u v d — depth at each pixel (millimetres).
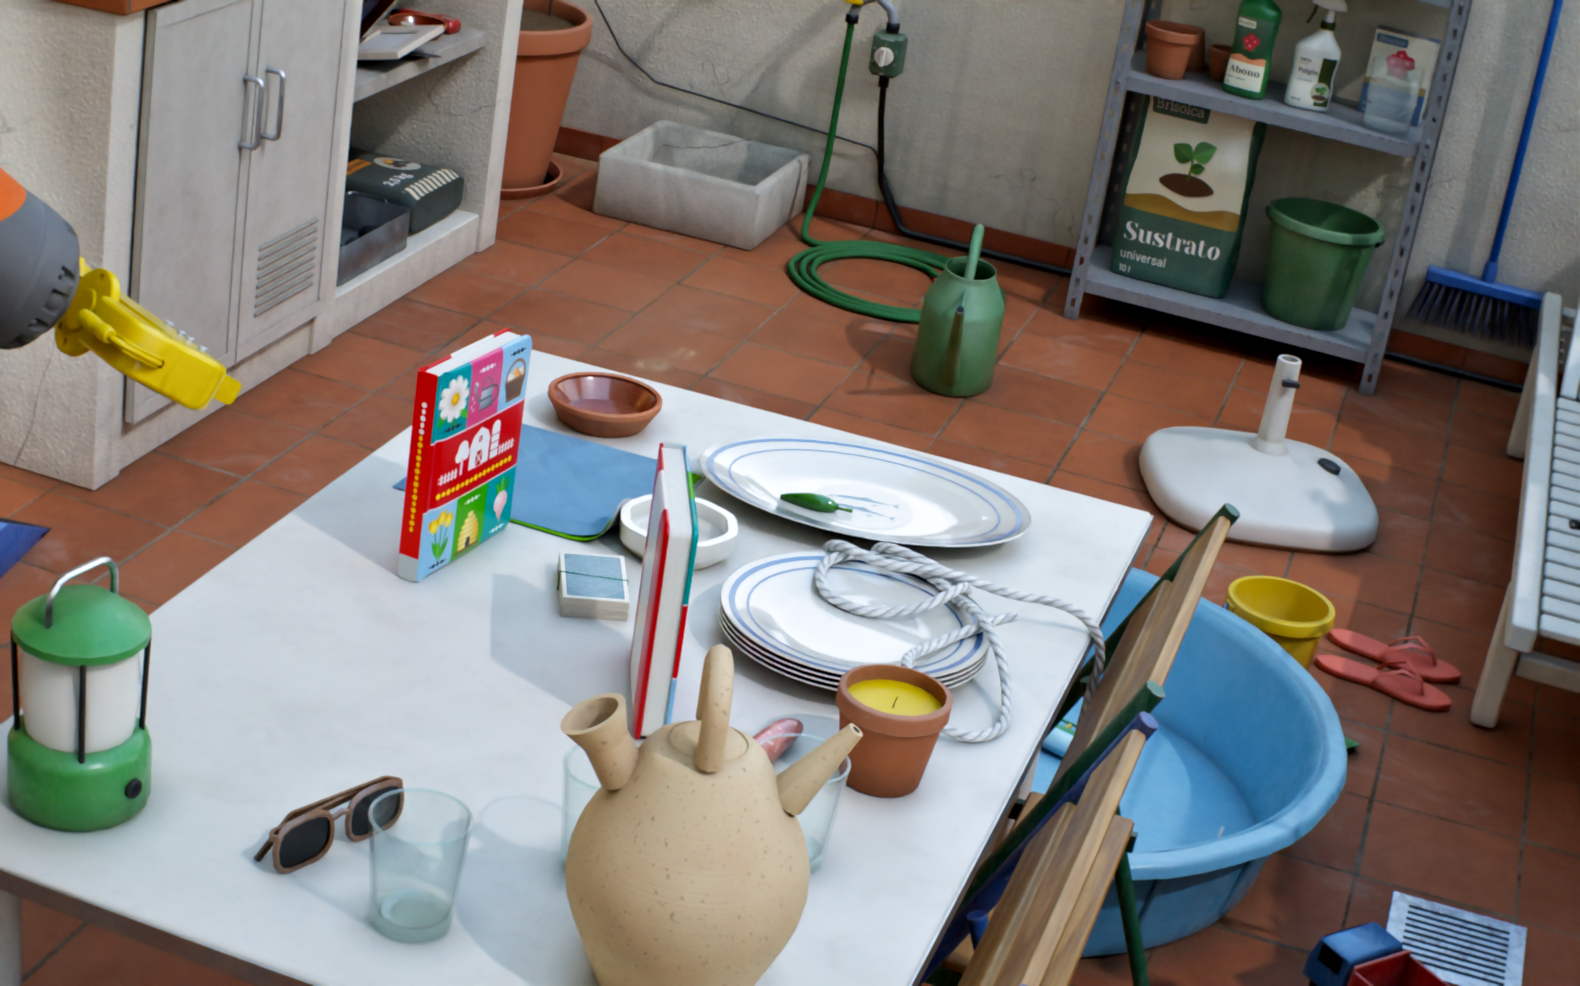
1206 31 5448
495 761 1954
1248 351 5458
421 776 1915
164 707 1948
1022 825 2150
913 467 2585
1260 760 3535
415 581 2220
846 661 2154
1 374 3917
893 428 4711
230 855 1771
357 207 4991
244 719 1951
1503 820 3629
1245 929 3251
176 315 4015
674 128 5910
